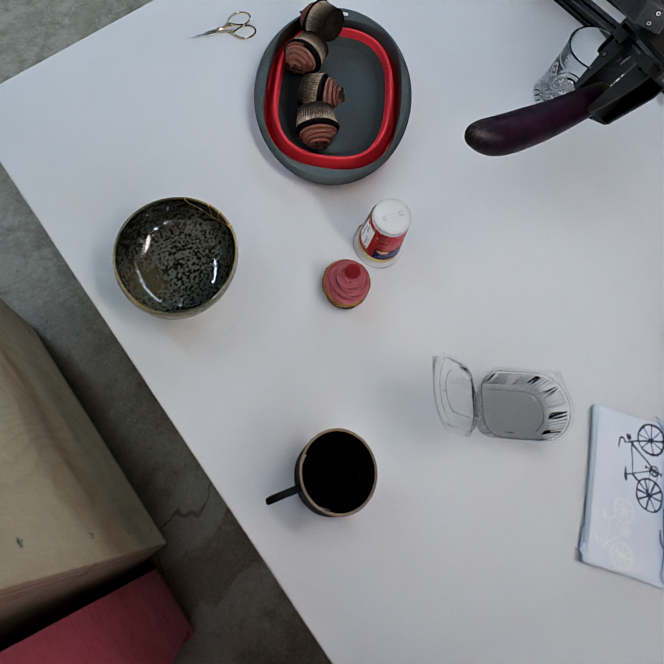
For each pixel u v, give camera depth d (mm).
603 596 809
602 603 806
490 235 1021
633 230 1040
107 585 1145
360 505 757
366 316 951
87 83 1102
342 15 1106
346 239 1003
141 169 1035
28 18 2059
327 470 848
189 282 943
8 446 700
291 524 824
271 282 965
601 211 1052
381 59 1133
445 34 1198
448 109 1123
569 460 879
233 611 1388
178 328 926
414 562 813
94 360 1602
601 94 798
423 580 805
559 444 887
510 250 1012
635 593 813
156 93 1101
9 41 2015
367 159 1046
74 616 714
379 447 871
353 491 839
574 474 871
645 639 792
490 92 1145
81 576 739
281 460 857
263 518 825
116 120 1073
